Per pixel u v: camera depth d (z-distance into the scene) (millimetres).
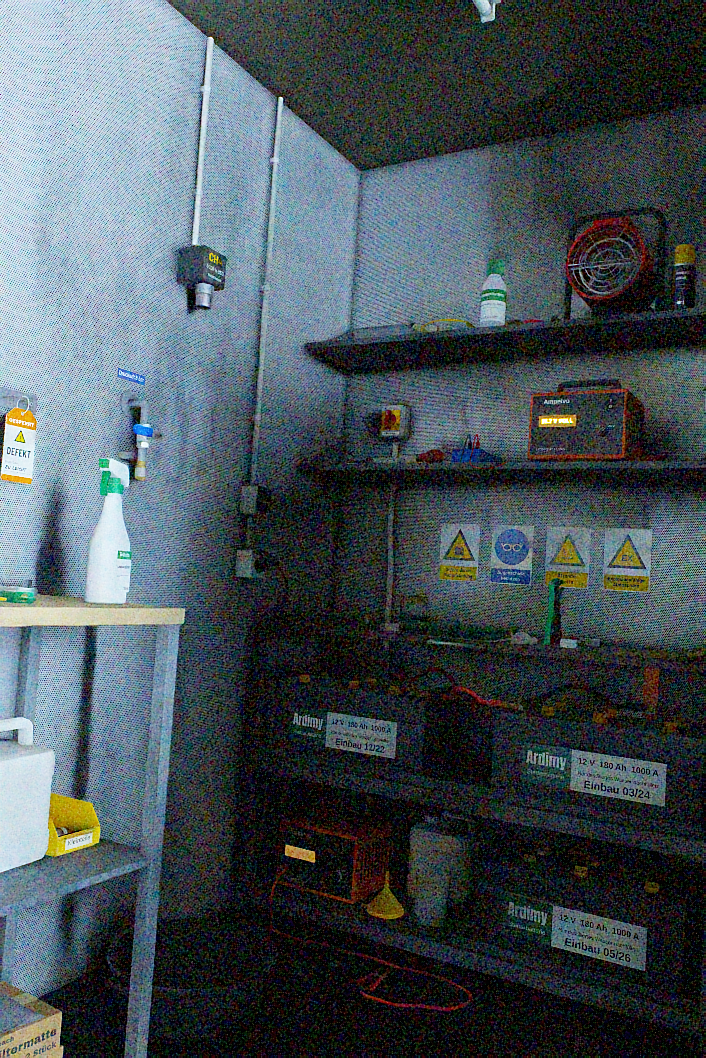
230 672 2497
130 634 2153
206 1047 1784
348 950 2296
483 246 2790
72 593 1992
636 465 2235
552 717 2168
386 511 2883
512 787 2185
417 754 2318
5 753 1552
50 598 1732
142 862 1641
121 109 2079
